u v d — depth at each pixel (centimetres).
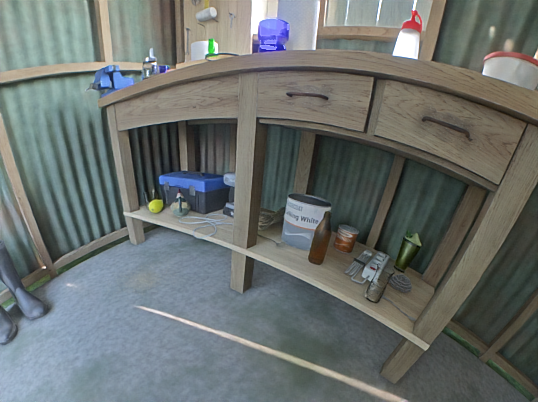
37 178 82.8
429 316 52.6
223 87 46.9
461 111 18.8
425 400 69.3
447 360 81.0
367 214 92.3
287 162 101.5
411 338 60.0
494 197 24.6
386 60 19.7
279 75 36.0
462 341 90.0
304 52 27.1
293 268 78.1
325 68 28.4
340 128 39.7
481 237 31.6
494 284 63.9
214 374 77.2
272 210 127.5
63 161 86.7
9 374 76.2
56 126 71.5
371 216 91.6
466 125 19.9
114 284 109.9
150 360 80.6
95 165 99.8
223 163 124.9
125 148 92.3
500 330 69.6
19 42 32.2
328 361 80.5
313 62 28.1
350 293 70.2
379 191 81.1
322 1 30.0
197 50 55.8
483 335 78.9
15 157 68.1
